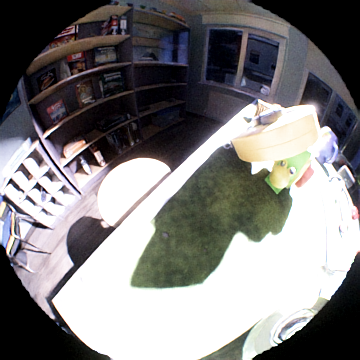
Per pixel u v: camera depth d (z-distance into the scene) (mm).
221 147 154
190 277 60
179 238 78
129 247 71
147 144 1687
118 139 1198
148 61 813
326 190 106
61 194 852
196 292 52
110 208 332
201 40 1037
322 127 764
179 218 89
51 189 651
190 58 1470
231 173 122
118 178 414
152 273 60
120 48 562
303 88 666
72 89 557
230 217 89
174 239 78
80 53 277
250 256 67
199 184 111
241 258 66
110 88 819
